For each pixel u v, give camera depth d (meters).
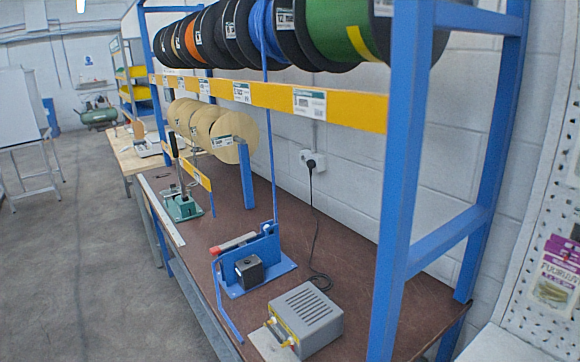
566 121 0.538
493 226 0.770
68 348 1.699
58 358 1.622
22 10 6.458
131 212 3.388
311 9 0.623
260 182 1.762
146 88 3.686
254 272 0.941
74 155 5.706
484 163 0.709
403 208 0.474
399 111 0.426
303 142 1.395
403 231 0.496
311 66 0.795
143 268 2.455
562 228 0.620
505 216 0.736
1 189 3.821
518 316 0.711
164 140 2.022
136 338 1.801
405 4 0.372
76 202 3.687
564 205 0.576
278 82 1.436
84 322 1.905
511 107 0.627
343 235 1.221
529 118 0.635
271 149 0.925
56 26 7.085
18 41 6.649
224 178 1.844
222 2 1.088
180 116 1.695
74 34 7.400
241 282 0.938
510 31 0.530
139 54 4.136
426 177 0.908
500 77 0.627
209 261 1.102
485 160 0.705
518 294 0.702
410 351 0.724
